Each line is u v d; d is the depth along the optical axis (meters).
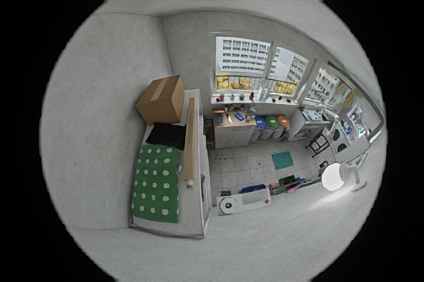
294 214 0.317
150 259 0.095
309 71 1.103
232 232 0.336
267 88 1.488
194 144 0.524
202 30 0.738
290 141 2.345
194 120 0.610
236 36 0.887
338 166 0.233
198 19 0.612
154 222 0.304
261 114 2.017
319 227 0.108
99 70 0.183
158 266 0.078
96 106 0.216
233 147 2.296
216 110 1.777
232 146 2.191
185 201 0.372
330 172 0.262
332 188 0.229
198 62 1.094
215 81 1.488
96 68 0.164
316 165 1.888
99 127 0.241
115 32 0.160
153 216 0.306
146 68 0.556
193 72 1.209
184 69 1.152
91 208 0.120
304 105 1.759
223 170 2.014
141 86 0.536
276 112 1.977
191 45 0.887
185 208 0.355
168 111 0.517
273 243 0.158
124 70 0.342
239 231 0.334
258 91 1.674
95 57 0.134
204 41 0.861
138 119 0.533
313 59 0.883
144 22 0.320
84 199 0.107
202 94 1.538
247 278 0.052
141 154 0.469
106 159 0.268
